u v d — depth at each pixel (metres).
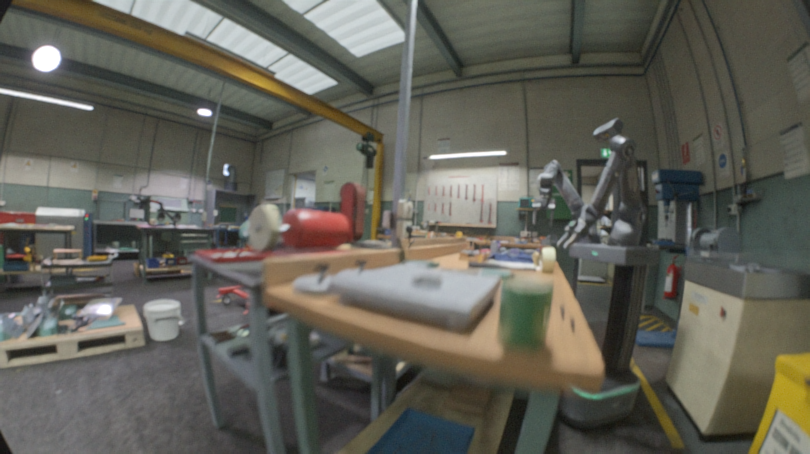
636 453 0.732
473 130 3.971
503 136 3.744
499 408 1.023
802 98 0.448
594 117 3.093
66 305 1.151
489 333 0.394
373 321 0.431
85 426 0.490
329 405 1.242
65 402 0.522
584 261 5.618
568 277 3.260
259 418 1.022
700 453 0.568
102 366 0.914
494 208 3.782
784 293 0.497
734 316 0.666
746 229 1.073
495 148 3.493
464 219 3.999
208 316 2.167
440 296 0.436
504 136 3.737
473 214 3.933
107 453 0.449
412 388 1.201
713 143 1.439
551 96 3.384
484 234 3.861
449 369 0.392
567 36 2.852
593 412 0.959
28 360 0.541
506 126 3.721
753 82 0.813
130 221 3.990
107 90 3.235
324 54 3.726
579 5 2.054
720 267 0.818
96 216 3.422
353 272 0.769
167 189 4.927
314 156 5.708
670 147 2.269
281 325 1.130
